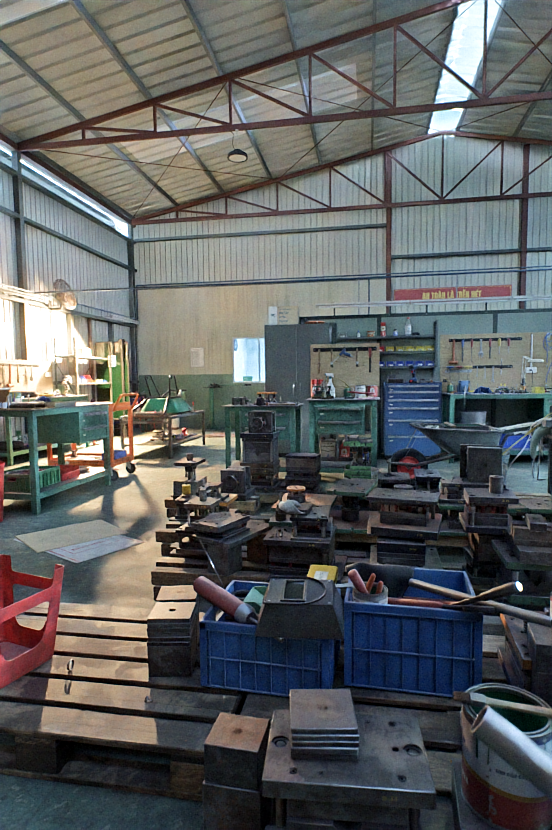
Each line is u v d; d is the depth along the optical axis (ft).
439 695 4.989
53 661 5.737
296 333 22.920
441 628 4.962
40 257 27.921
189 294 37.926
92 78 22.741
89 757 4.808
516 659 5.217
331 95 27.680
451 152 34.401
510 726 1.884
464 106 21.949
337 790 2.998
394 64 22.318
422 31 24.092
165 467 21.142
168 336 38.452
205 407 38.370
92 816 4.231
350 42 23.698
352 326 23.921
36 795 4.454
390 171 34.841
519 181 33.153
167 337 38.471
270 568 8.115
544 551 6.270
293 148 32.748
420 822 3.459
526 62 26.361
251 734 3.521
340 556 8.783
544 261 33.969
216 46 22.170
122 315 36.167
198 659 5.737
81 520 13.219
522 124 31.368
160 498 15.579
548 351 22.465
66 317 30.237
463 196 34.472
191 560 8.846
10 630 6.128
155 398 25.953
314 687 4.956
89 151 28.320
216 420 38.298
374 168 35.324
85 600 8.385
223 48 22.507
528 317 22.580
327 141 32.745
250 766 3.375
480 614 4.851
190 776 4.360
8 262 25.448
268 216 36.818
